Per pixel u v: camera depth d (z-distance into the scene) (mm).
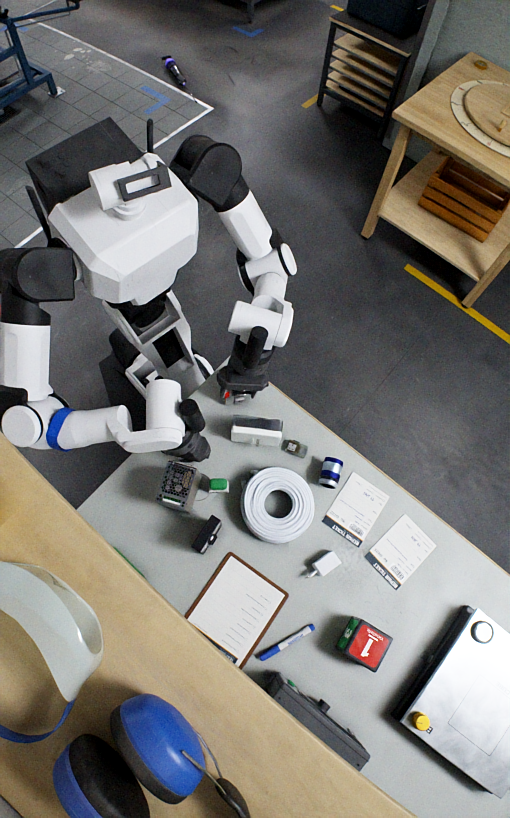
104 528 1015
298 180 2608
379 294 2329
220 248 2403
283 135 2753
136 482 1056
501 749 813
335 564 973
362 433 2048
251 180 2595
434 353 2212
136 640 430
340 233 2469
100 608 439
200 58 3054
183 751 335
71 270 795
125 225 802
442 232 2221
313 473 1078
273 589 977
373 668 856
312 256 2403
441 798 827
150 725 341
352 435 2043
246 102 2868
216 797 380
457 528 1904
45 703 404
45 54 3067
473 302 2245
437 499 1948
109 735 397
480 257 2173
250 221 974
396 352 2207
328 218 2506
